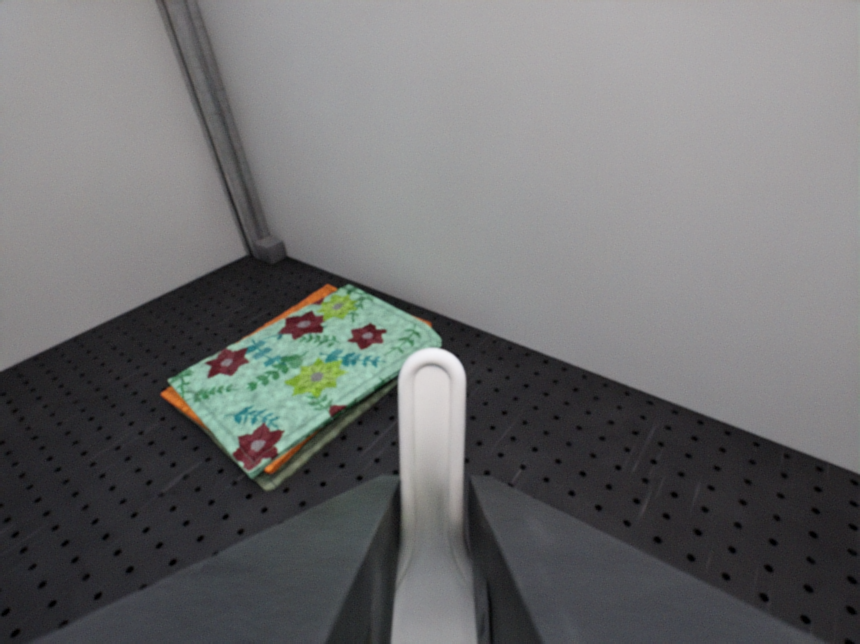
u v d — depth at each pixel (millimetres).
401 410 86
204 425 479
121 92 626
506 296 557
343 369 523
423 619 127
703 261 394
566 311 513
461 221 540
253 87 651
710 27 312
